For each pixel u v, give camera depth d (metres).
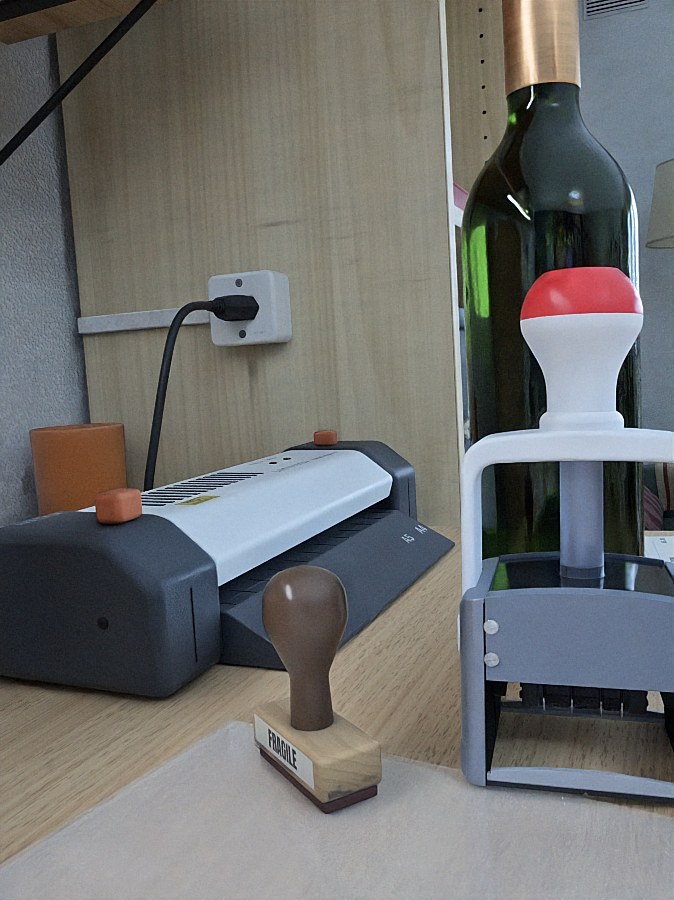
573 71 0.336
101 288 0.804
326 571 0.260
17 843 0.242
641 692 0.259
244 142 0.728
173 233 0.766
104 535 0.339
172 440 0.793
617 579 0.261
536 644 0.244
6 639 0.361
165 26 0.745
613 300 0.245
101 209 0.794
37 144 0.788
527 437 0.256
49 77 0.804
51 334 0.801
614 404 0.259
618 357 0.253
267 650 0.368
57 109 0.814
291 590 0.250
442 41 0.656
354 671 0.362
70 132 0.797
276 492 0.465
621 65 3.162
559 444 0.254
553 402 0.261
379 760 0.249
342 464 0.559
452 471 0.690
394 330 0.695
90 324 0.800
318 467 0.532
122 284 0.795
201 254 0.758
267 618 0.254
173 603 0.336
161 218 0.769
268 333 0.704
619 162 3.205
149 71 0.756
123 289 0.795
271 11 0.704
